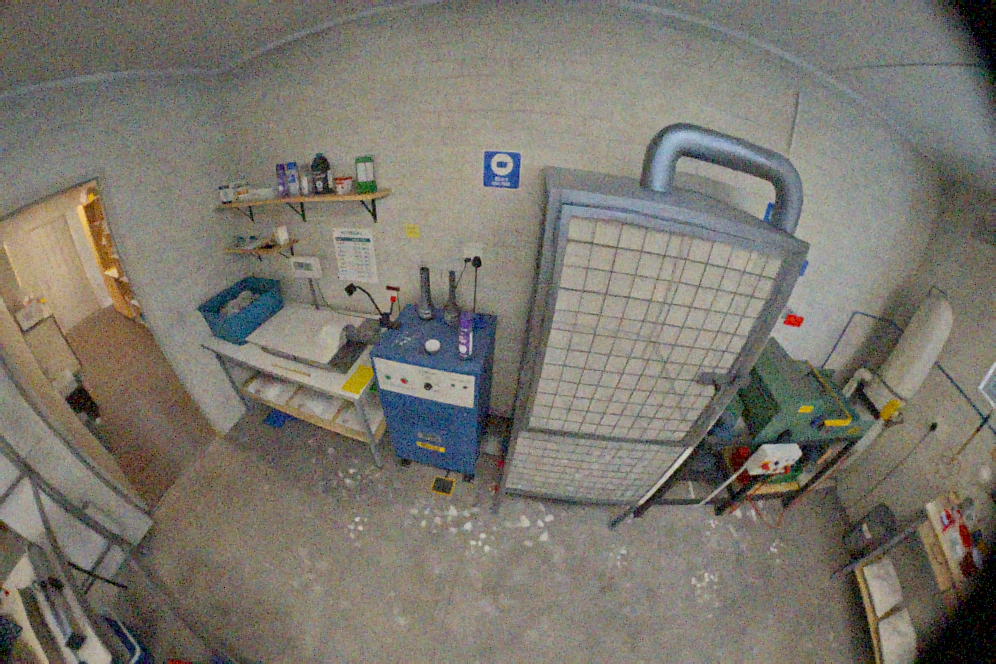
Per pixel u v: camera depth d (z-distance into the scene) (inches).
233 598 35.47
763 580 32.82
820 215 35.78
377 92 49.25
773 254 19.99
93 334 107.57
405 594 44.45
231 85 52.13
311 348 60.86
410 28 41.32
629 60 36.44
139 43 21.52
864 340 41.50
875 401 32.61
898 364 26.97
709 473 56.33
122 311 122.87
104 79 23.38
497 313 69.16
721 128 36.98
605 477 44.83
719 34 28.02
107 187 33.14
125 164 35.88
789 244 19.56
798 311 47.13
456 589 45.96
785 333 50.81
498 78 43.90
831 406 36.89
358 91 49.68
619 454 41.04
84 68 16.88
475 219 59.00
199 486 56.56
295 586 41.91
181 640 22.27
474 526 58.70
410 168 56.40
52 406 27.27
